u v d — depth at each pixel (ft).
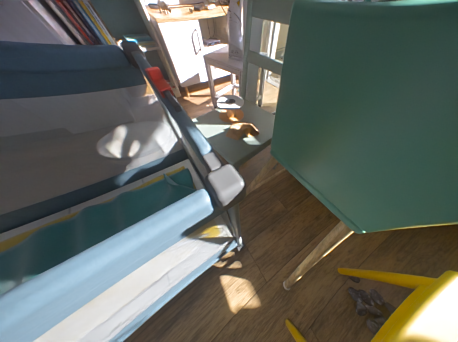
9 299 0.430
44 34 3.201
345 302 2.274
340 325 2.156
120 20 4.630
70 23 3.993
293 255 2.578
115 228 2.078
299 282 2.375
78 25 3.985
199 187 2.548
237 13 3.467
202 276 2.425
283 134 1.178
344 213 1.074
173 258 0.956
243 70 2.550
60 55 1.422
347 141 0.753
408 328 1.120
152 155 2.543
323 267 2.489
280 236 2.754
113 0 4.420
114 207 2.248
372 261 2.562
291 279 2.093
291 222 2.903
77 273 0.449
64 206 2.408
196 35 4.638
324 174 1.022
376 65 0.542
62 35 3.416
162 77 1.019
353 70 0.594
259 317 2.167
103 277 0.508
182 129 0.862
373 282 2.414
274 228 2.838
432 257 2.644
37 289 0.435
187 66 5.004
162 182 2.566
